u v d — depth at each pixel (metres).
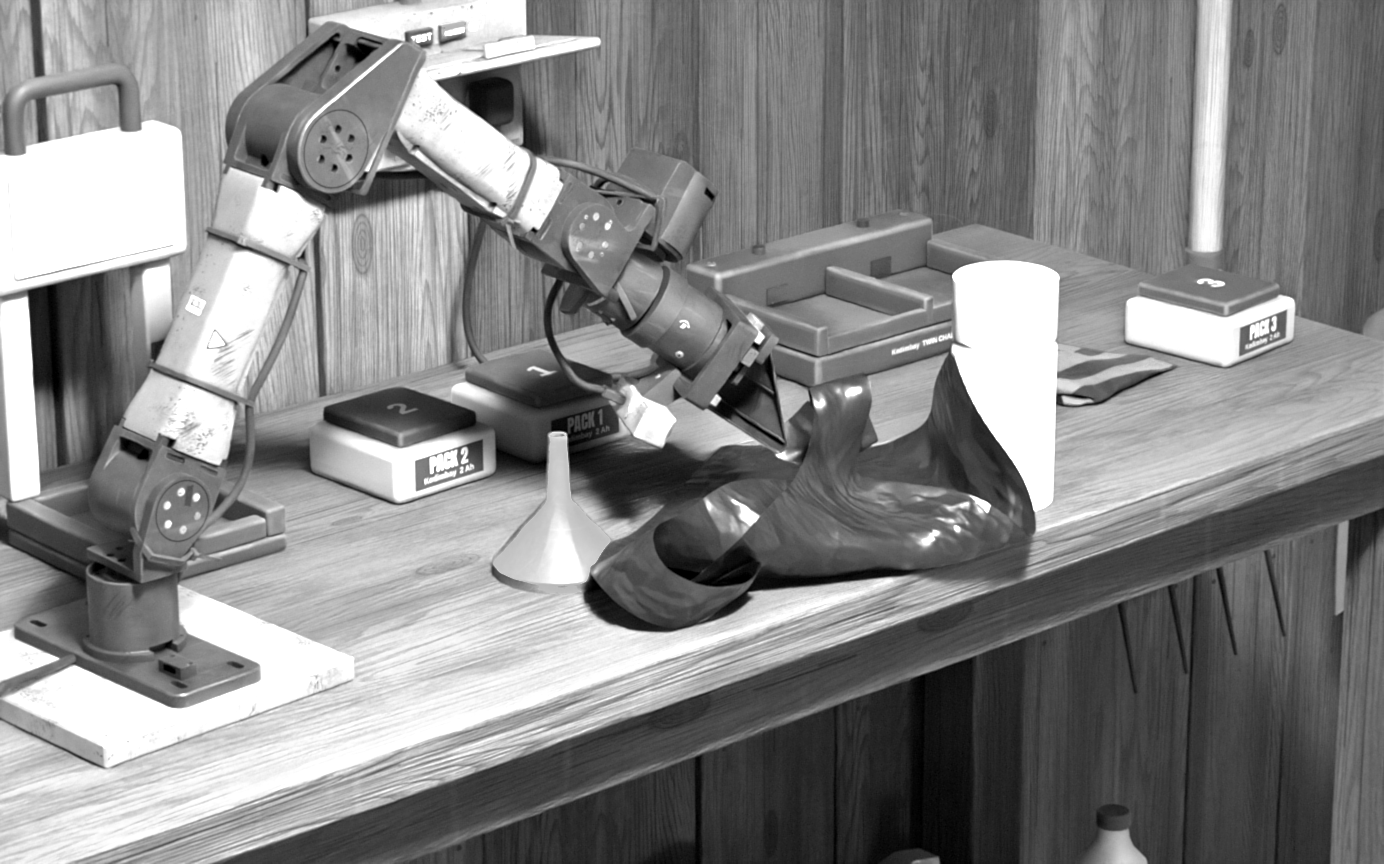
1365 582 3.392
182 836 2.490
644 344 2.913
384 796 2.596
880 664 2.952
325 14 3.186
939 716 3.848
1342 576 4.112
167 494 2.633
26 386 2.912
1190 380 3.312
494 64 3.125
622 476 3.091
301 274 2.676
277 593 2.857
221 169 3.154
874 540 2.863
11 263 2.862
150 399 2.656
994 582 2.955
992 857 3.879
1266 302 3.379
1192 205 3.842
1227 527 3.193
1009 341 2.960
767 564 2.833
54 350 3.101
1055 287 2.970
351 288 3.273
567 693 2.686
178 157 2.939
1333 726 4.357
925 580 2.902
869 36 3.610
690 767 3.690
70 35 3.027
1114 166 3.884
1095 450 3.146
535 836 3.577
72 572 2.887
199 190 3.144
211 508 2.660
